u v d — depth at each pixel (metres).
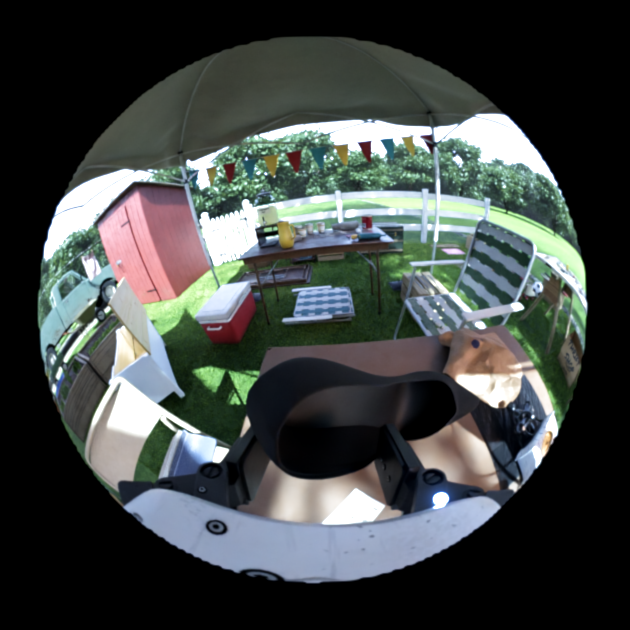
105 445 0.243
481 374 0.344
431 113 0.827
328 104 0.911
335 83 0.640
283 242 1.373
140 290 2.813
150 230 2.194
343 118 1.097
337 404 0.124
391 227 2.813
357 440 0.114
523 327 1.158
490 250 0.801
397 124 1.072
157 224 2.325
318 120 1.132
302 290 2.185
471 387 0.338
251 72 0.448
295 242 1.534
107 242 2.216
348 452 0.093
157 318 2.374
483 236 0.845
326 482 0.255
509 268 0.667
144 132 0.509
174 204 2.650
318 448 0.094
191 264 3.284
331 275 2.607
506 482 0.106
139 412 0.442
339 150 1.244
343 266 2.817
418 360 0.451
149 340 1.176
